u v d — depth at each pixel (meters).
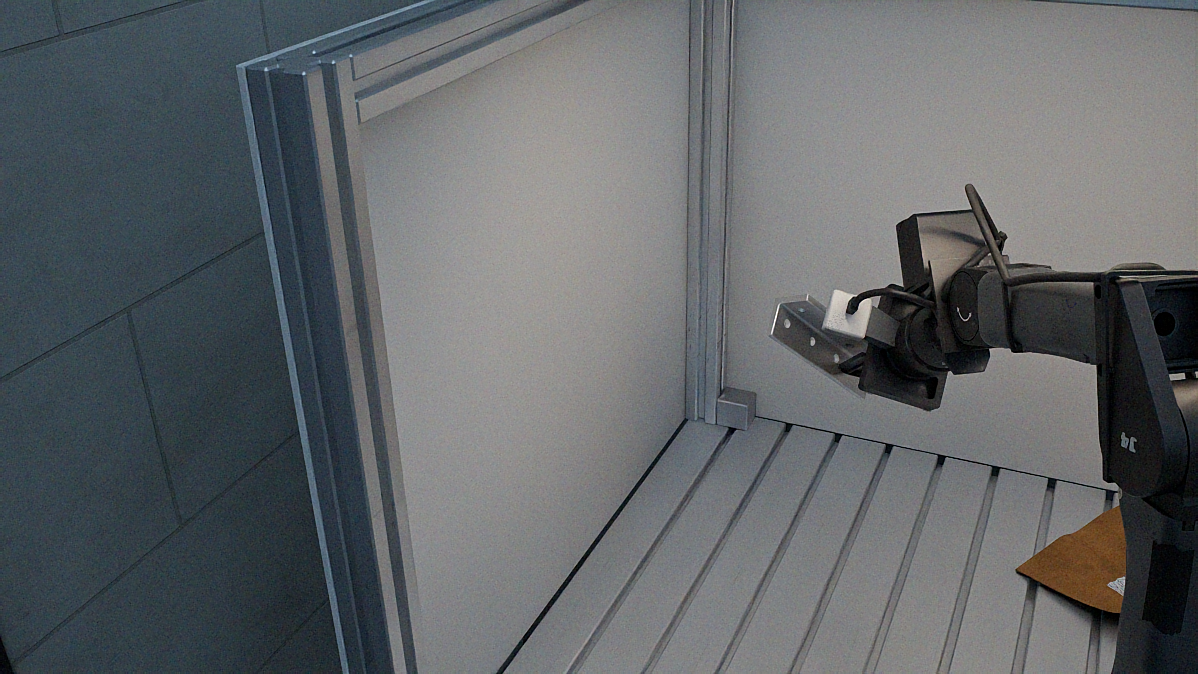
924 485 1.250
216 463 1.176
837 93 1.170
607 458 1.168
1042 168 1.115
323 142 0.592
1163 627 0.631
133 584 1.091
